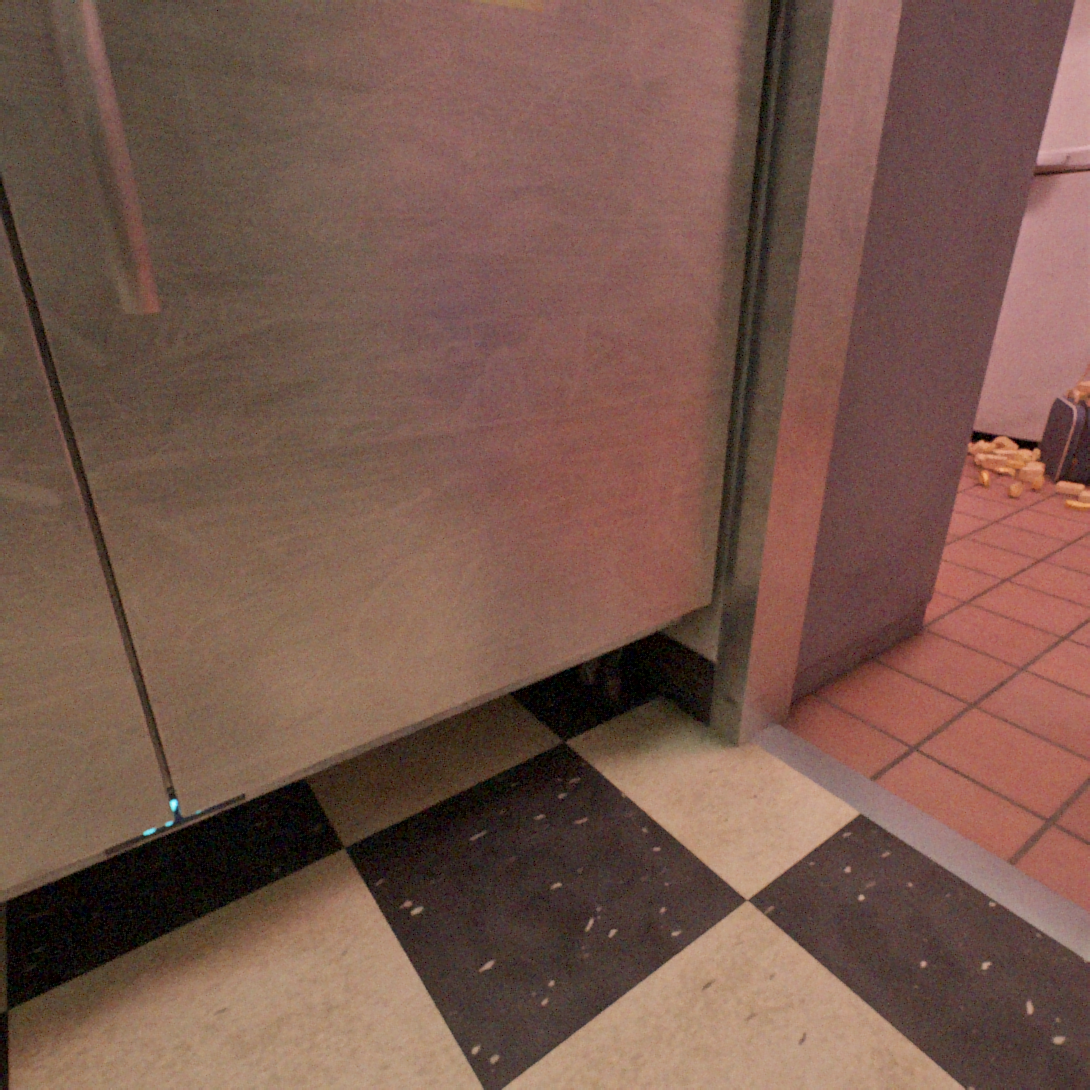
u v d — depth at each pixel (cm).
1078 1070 55.4
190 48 39.6
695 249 66.4
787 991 61.5
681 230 64.7
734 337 73.5
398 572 58.7
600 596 74.2
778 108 66.3
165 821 53.6
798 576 86.7
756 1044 57.4
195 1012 60.3
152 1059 56.8
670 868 73.8
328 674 57.9
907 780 85.6
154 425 44.6
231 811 82.0
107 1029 59.1
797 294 69.4
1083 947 64.8
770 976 62.8
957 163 81.2
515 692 103.4
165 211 41.3
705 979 62.6
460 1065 56.2
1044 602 127.8
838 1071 55.5
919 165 77.1
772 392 74.4
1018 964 63.6
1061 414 194.1
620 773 87.3
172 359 44.0
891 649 113.5
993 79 80.0
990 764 88.1
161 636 49.0
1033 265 206.0
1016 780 85.4
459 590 63.0
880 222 76.3
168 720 51.2
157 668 49.6
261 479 49.6
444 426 56.8
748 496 80.4
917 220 80.2
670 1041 57.7
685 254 65.9
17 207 37.4
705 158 63.6
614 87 55.9
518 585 66.9
